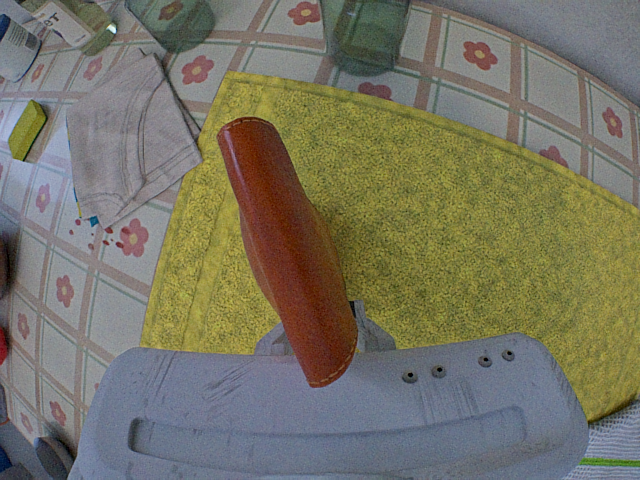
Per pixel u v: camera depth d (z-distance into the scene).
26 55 0.326
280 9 0.283
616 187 0.220
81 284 0.286
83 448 0.074
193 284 0.263
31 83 0.342
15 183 0.322
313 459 0.081
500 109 0.245
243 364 0.117
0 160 0.337
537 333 0.220
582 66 0.253
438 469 0.069
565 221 0.224
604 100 0.227
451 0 0.270
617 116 0.223
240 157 0.091
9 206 0.320
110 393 0.099
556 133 0.235
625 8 0.135
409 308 0.238
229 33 0.287
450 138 0.245
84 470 0.066
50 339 0.289
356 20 0.270
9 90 0.356
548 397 0.080
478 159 0.240
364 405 0.097
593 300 0.213
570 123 0.233
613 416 0.183
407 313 0.238
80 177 0.268
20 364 0.297
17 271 0.307
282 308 0.088
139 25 0.311
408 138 0.250
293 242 0.087
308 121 0.262
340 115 0.259
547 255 0.225
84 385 0.277
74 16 0.237
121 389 0.101
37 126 0.309
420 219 0.243
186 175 0.273
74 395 0.279
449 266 0.237
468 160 0.241
